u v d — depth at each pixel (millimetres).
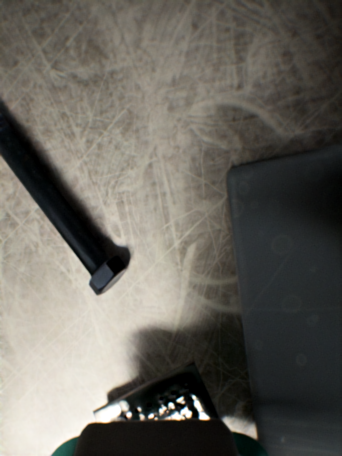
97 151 226
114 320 231
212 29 209
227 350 220
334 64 200
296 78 203
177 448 95
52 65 227
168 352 227
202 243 218
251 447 172
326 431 193
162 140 218
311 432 194
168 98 216
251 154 210
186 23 211
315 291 188
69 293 235
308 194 186
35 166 223
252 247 192
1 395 249
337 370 189
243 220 192
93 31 221
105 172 226
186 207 219
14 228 239
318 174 184
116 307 231
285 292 191
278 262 191
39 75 229
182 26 212
